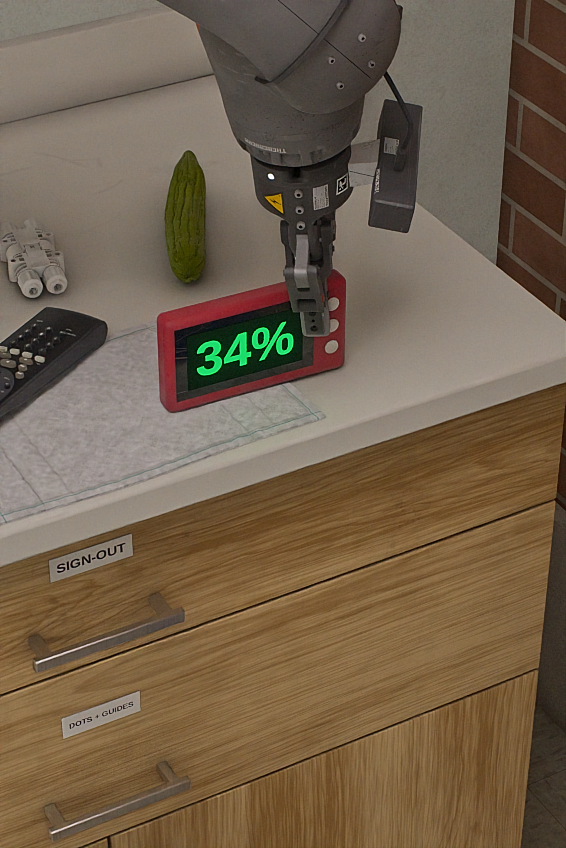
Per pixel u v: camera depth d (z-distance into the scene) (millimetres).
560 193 2314
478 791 1982
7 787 1659
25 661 1597
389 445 1675
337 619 1753
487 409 1711
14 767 1651
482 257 1808
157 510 1543
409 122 1465
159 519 1590
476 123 2350
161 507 1543
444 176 2368
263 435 1580
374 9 1352
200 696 1717
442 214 2396
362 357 1675
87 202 1888
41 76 2012
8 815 1676
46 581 1565
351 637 1774
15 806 1675
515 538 1815
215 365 1593
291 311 1599
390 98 2269
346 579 1732
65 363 1636
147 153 1969
